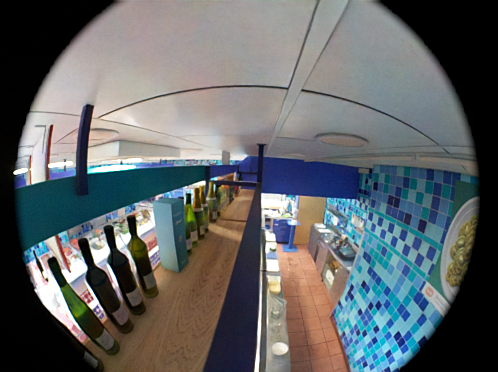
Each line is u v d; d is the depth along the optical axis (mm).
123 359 133
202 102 370
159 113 424
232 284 168
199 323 364
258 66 202
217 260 745
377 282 1179
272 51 157
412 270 714
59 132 268
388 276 1030
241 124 622
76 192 232
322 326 1790
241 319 117
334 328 1672
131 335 232
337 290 2153
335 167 2843
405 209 985
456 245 264
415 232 801
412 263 743
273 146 1321
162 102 337
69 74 68
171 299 443
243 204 1891
